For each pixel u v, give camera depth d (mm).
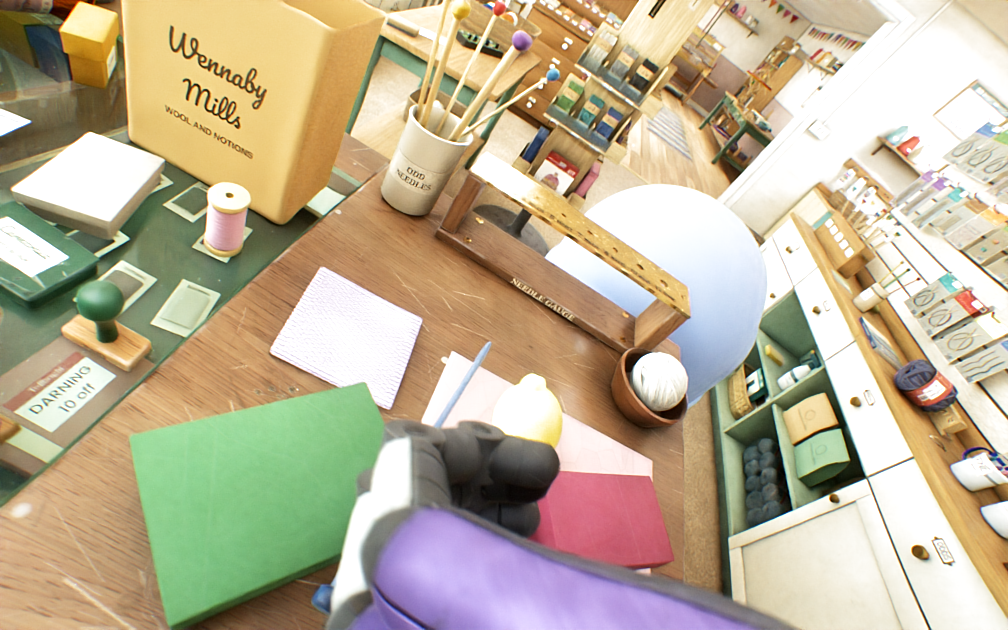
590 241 567
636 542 369
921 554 1044
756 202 3886
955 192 1857
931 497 1115
